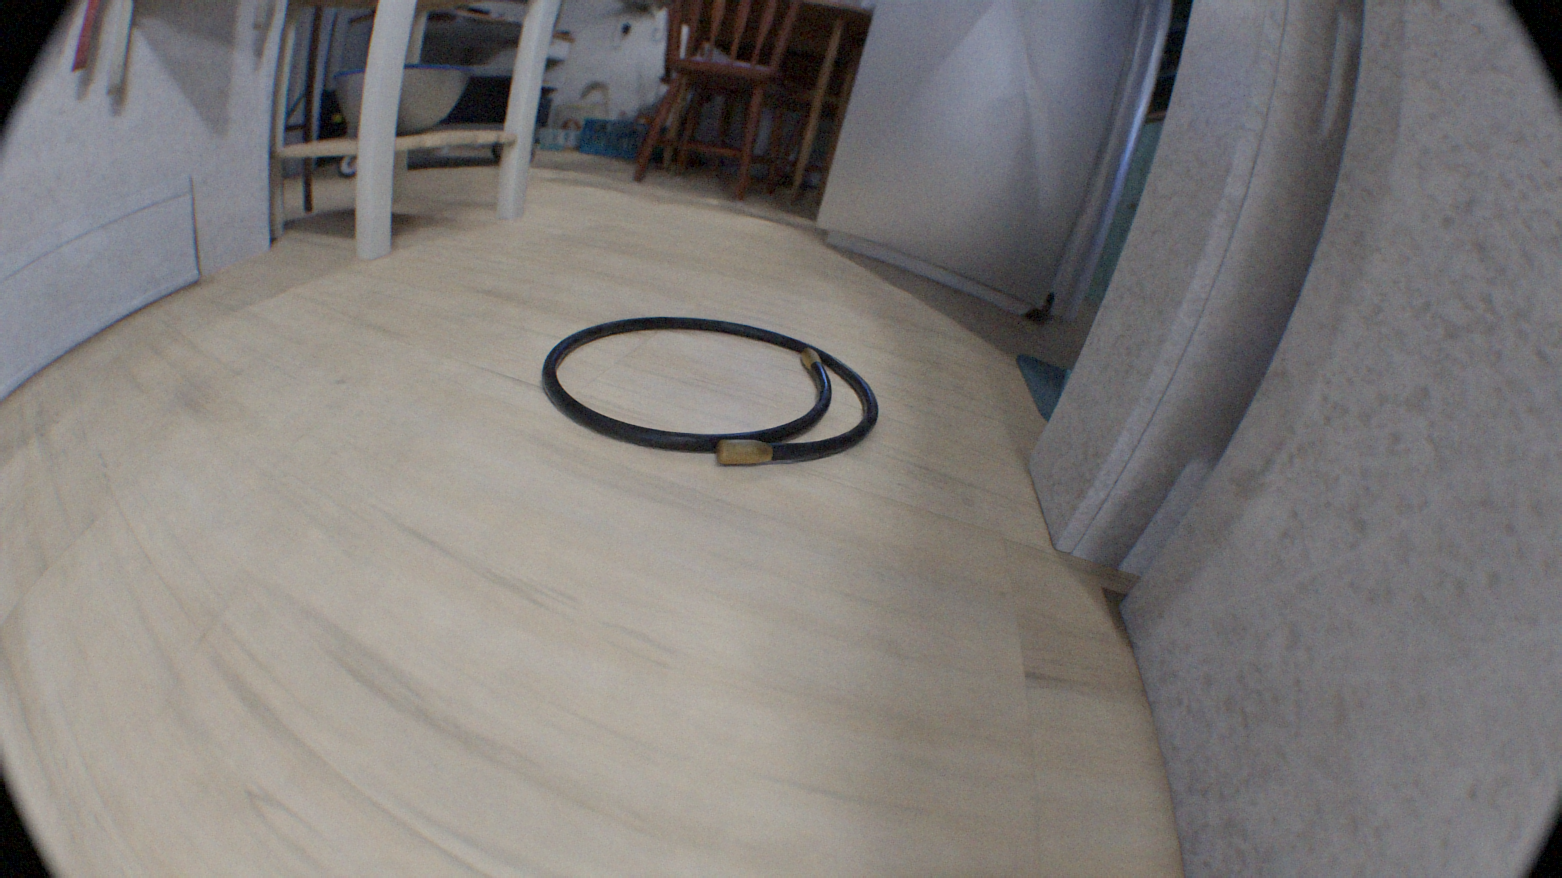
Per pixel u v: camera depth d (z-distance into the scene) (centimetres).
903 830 17.5
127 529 13.5
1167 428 30.3
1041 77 83.6
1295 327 19.9
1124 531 34.7
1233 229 22.9
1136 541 34.9
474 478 28.5
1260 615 18.6
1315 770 11.2
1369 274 13.9
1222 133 21.7
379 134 47.2
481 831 13.4
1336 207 15.9
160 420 20.8
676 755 18.6
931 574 31.6
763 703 21.7
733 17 162.5
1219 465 25.5
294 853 8.9
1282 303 23.8
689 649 23.2
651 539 28.6
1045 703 24.4
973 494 40.7
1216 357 27.1
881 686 23.8
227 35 25.5
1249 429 23.2
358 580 20.0
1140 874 15.6
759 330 56.2
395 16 38.2
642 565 26.8
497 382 37.9
